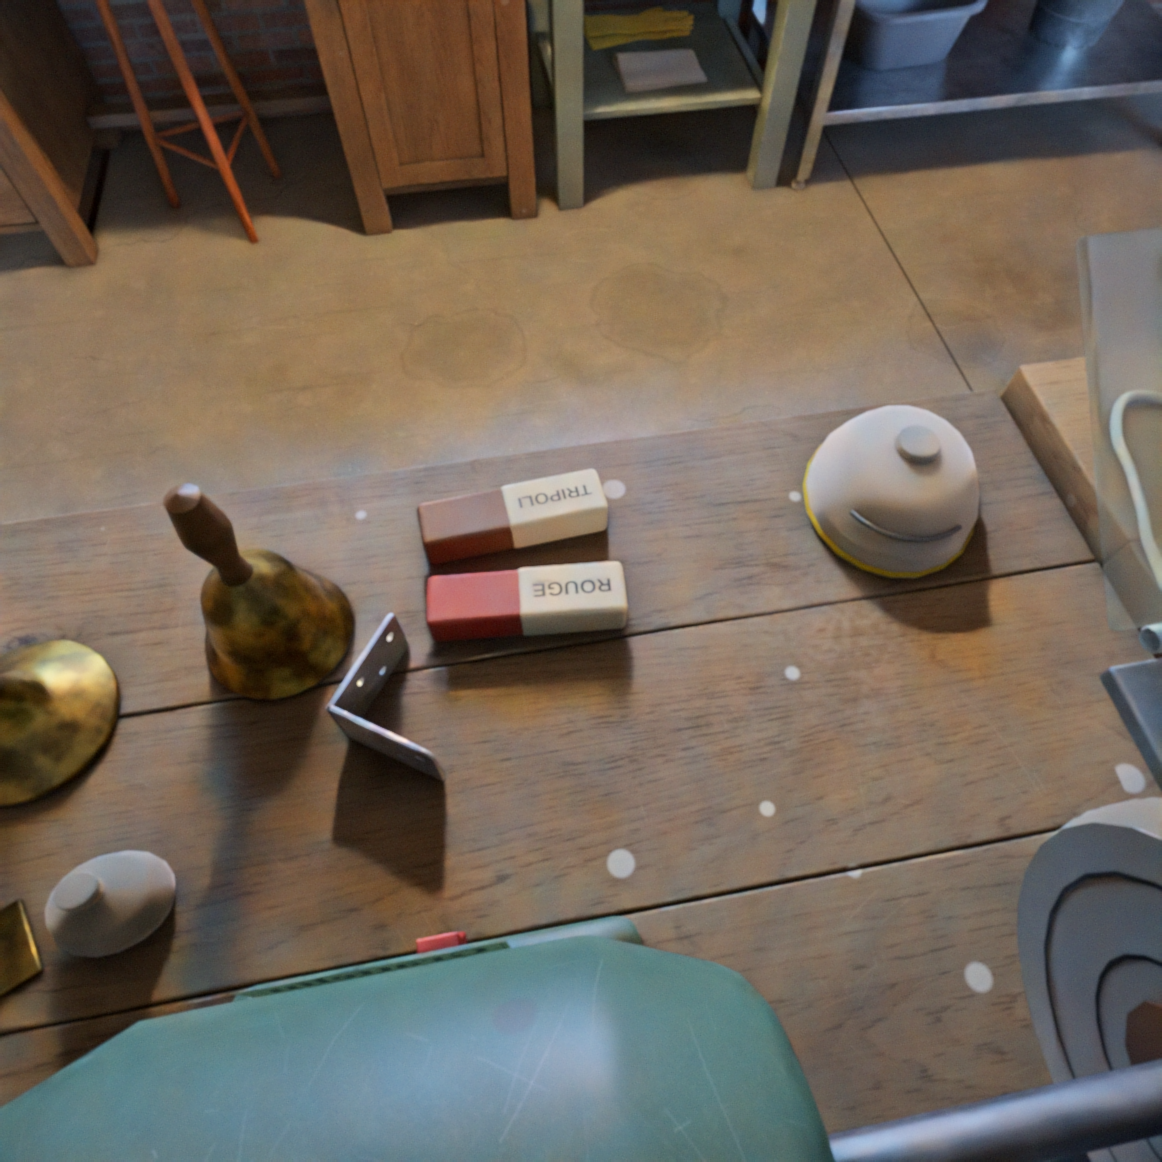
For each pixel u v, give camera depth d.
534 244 1.987
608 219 2.039
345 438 1.664
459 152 1.862
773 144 2.003
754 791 0.407
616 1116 0.160
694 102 1.924
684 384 1.749
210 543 0.352
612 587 0.440
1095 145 2.220
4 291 1.886
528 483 0.476
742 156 2.182
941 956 0.369
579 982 0.190
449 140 1.834
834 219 2.045
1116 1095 0.209
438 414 1.699
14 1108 0.186
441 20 1.623
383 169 1.856
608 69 1.996
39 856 0.389
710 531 0.489
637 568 0.475
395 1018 0.187
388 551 0.480
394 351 1.794
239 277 1.917
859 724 0.426
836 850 0.393
